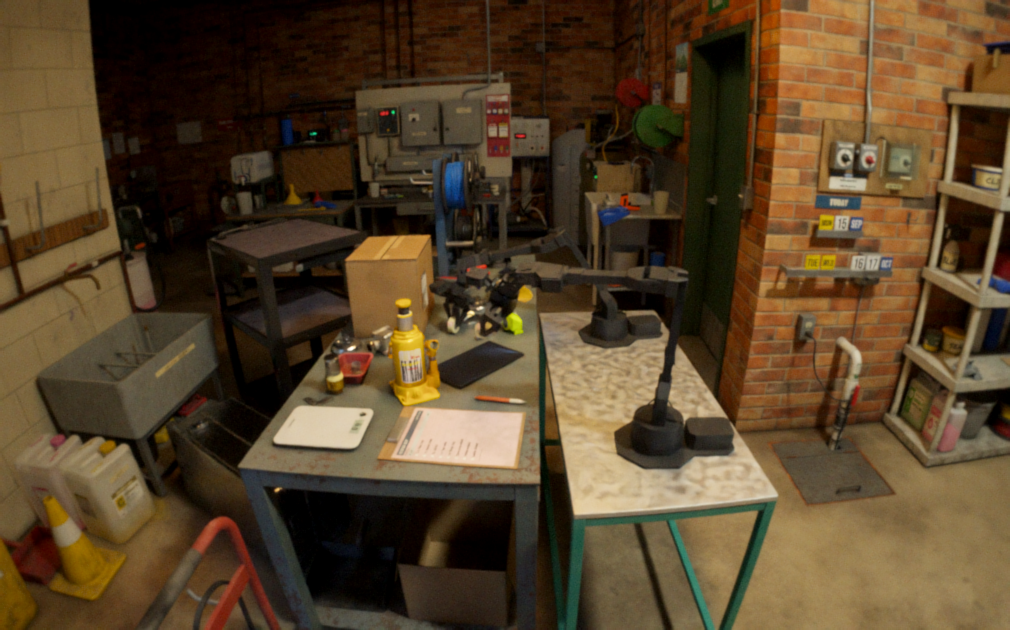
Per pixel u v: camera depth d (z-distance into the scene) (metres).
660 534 1.987
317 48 6.253
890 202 2.148
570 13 6.005
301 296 2.772
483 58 6.250
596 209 4.077
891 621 1.423
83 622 1.435
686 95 3.362
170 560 1.793
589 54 6.174
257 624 1.564
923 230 2.182
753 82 2.265
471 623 1.424
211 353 2.619
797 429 2.592
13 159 1.815
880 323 2.362
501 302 1.279
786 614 1.545
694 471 1.164
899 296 2.307
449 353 1.674
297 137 6.332
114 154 5.900
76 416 1.988
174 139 6.714
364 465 1.141
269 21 6.129
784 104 2.036
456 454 1.175
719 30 2.603
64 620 1.421
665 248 4.132
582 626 1.598
